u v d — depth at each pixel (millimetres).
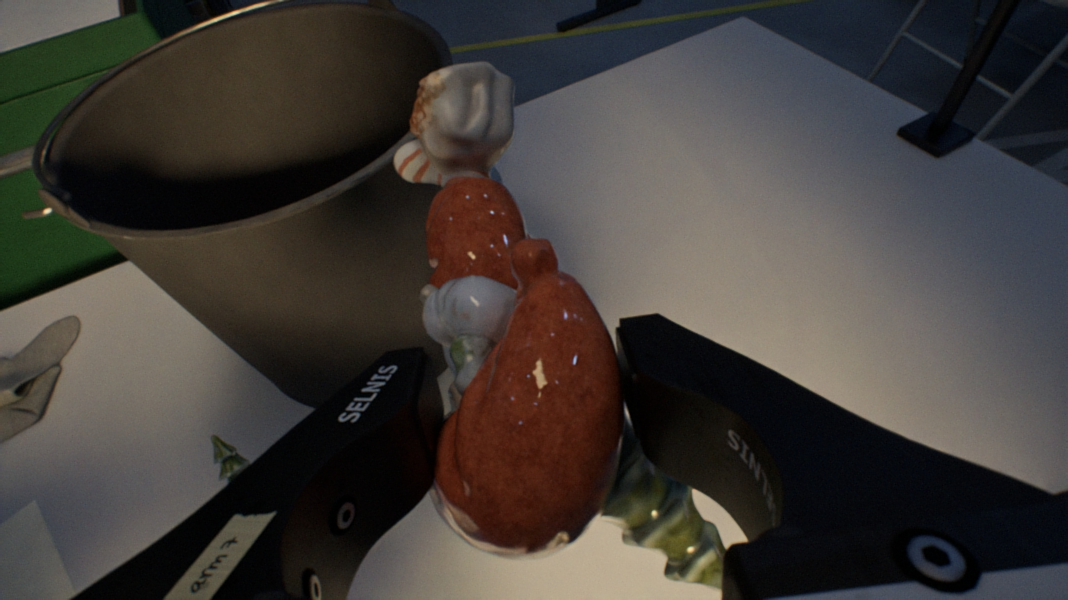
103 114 439
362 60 523
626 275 612
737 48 871
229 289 371
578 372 98
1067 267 558
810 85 791
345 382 491
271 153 578
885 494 67
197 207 532
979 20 1858
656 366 99
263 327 410
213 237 329
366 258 387
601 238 650
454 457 107
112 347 626
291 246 349
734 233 633
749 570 51
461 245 136
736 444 86
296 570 77
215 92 515
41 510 512
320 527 87
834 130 725
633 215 668
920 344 523
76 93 717
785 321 554
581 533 107
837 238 612
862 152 694
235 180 564
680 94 811
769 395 87
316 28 507
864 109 745
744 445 84
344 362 464
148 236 322
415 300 453
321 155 603
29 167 678
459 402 119
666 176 705
